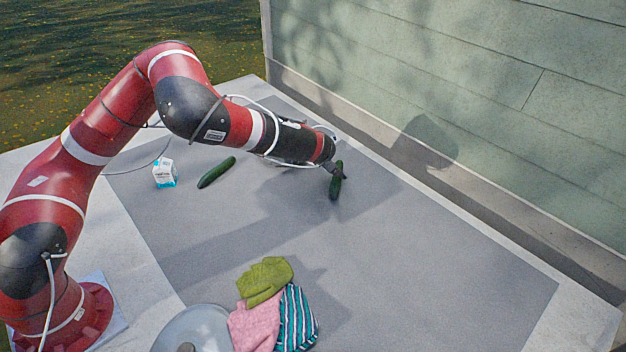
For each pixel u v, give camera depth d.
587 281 1.170
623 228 1.014
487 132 1.195
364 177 1.287
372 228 1.104
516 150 1.146
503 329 0.876
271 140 0.683
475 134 1.232
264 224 1.092
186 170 1.265
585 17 0.861
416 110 1.390
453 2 1.084
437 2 1.121
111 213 1.097
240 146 0.652
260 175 1.263
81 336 0.787
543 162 1.097
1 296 0.594
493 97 1.122
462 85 1.184
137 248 1.003
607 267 1.098
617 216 1.012
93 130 0.665
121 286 0.912
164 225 1.069
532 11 0.938
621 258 1.054
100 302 0.852
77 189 0.696
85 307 0.786
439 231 1.109
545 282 0.987
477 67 1.120
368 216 1.142
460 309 0.911
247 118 0.631
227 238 1.044
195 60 0.623
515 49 1.008
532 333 0.875
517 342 0.853
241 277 0.927
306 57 1.765
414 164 1.529
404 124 1.466
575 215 1.099
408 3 1.198
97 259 0.969
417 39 1.238
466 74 1.157
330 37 1.568
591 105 0.934
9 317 0.638
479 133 1.219
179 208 1.124
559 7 0.885
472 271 1.002
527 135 1.099
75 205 0.670
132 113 0.671
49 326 0.711
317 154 0.829
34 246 0.583
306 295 0.917
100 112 0.655
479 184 1.318
